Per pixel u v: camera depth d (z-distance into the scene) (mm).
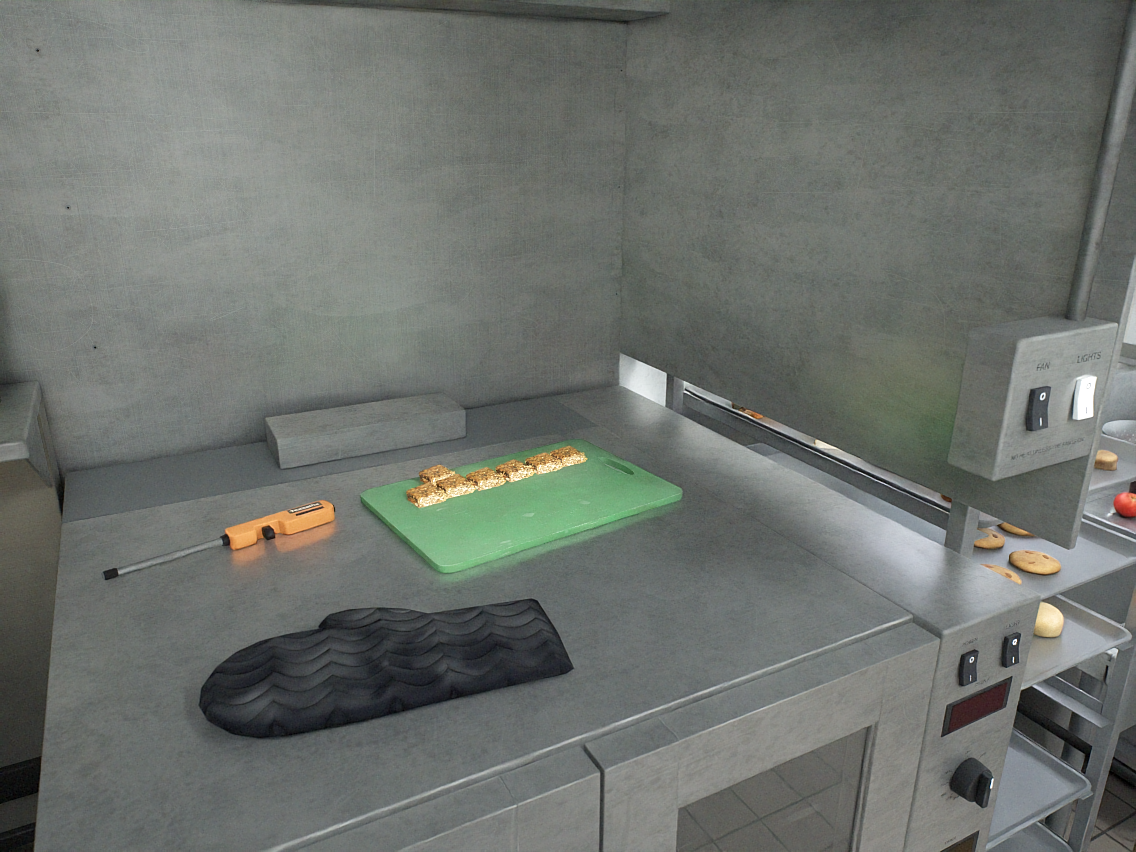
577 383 1651
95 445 1277
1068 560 1323
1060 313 869
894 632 872
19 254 1159
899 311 1050
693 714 751
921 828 961
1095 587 2113
